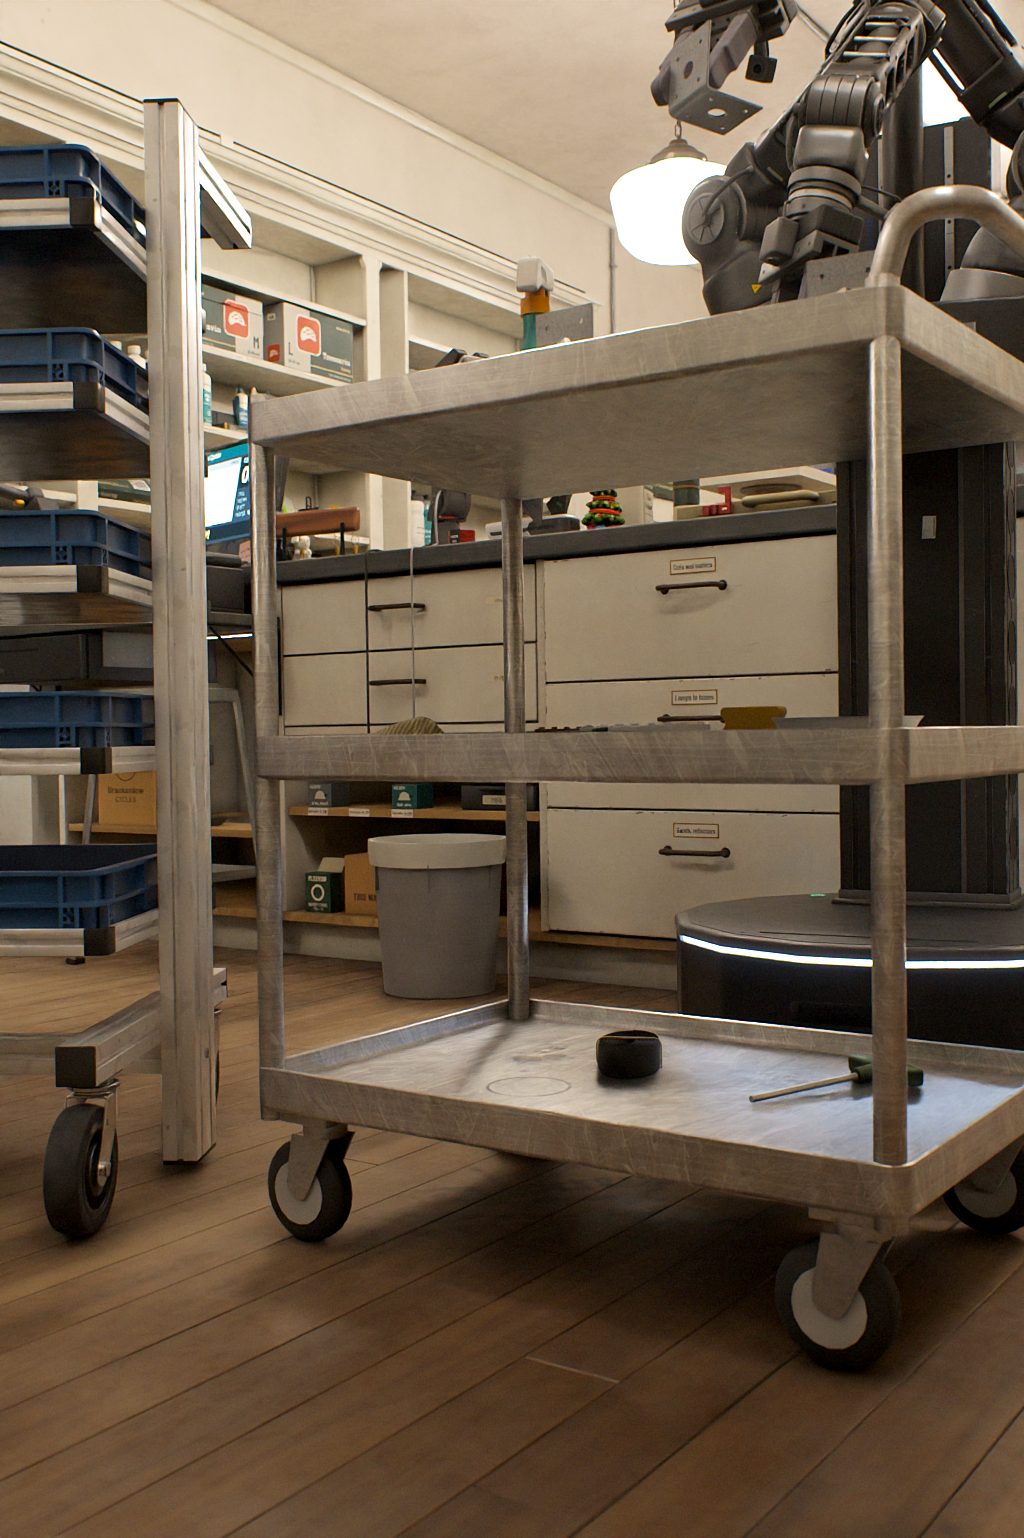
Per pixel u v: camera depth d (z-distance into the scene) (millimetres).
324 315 5187
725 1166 1181
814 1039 1612
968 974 1657
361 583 3251
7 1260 1438
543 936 3004
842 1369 1166
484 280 5866
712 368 1173
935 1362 1176
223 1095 2089
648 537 2818
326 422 1398
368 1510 964
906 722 1367
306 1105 1432
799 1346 1180
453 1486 993
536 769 1274
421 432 1396
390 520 5564
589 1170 1706
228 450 3817
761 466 1601
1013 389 1311
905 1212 1108
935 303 1743
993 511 1993
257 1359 1201
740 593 2730
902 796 1106
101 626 3333
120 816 3749
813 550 2648
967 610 2010
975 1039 1658
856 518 2071
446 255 5625
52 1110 2016
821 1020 1700
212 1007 1781
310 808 3367
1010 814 2024
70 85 4180
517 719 1802
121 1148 1825
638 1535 930
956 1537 922
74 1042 1519
